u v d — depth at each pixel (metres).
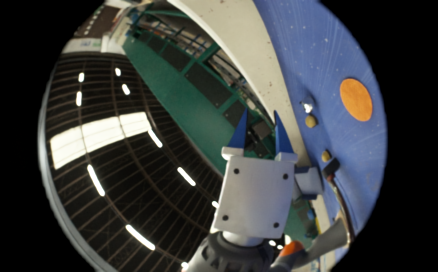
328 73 0.072
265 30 0.121
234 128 0.927
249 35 0.145
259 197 0.079
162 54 0.908
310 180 0.467
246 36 0.148
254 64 0.234
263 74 0.268
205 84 0.889
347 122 0.079
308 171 0.457
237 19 0.103
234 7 0.072
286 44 0.117
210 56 0.811
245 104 0.829
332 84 0.079
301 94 0.233
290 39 0.093
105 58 5.210
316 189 0.439
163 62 0.940
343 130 0.103
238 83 0.861
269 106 0.407
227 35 0.146
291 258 0.143
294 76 0.198
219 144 1.025
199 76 0.880
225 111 0.911
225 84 0.829
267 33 0.129
